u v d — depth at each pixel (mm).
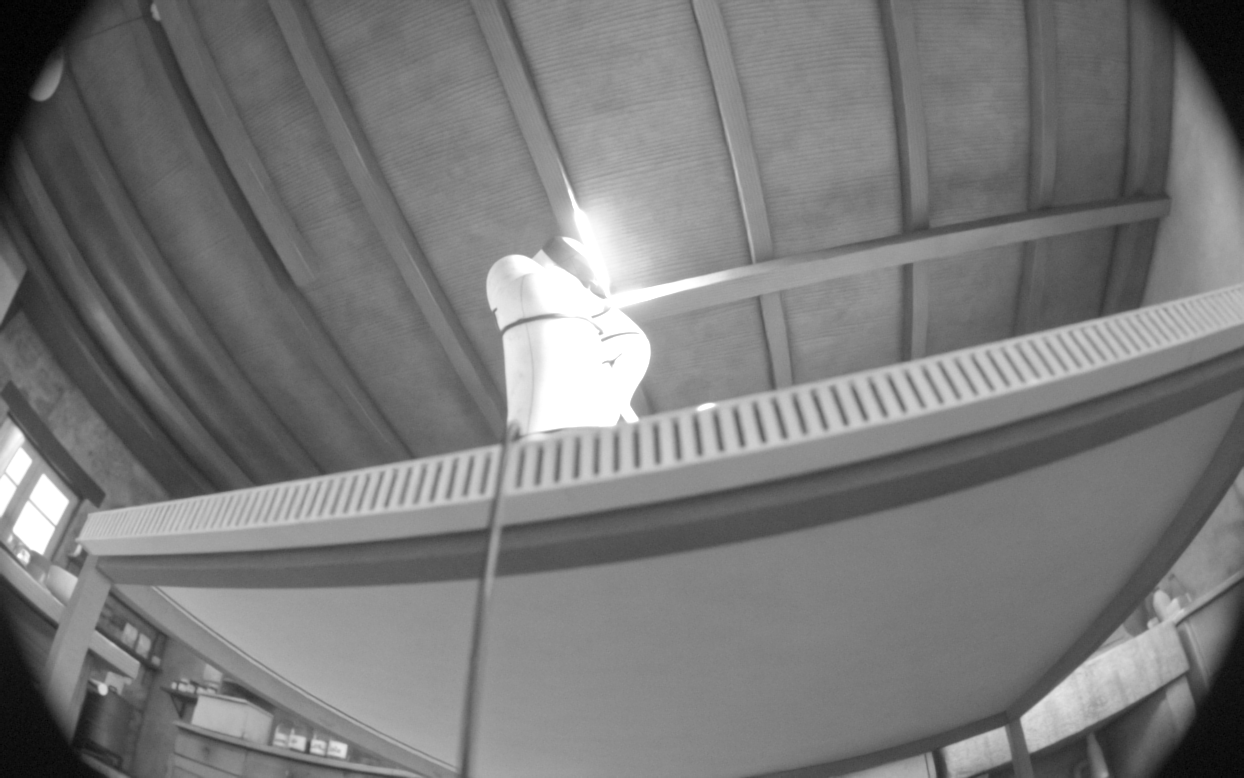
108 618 2488
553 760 981
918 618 571
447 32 1654
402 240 2074
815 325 2494
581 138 1945
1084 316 2425
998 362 323
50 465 2392
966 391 314
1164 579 1569
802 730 877
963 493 413
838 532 437
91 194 1837
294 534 391
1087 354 304
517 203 2108
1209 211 1557
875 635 591
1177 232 1858
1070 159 1867
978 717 1065
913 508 421
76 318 2277
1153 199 1762
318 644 611
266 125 1799
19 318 2177
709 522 356
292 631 591
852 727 907
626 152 1983
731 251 2256
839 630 570
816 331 2516
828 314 2455
